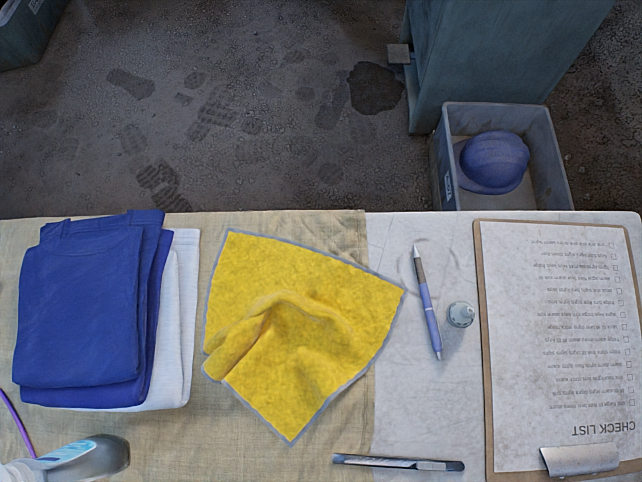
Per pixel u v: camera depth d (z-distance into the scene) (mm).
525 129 1200
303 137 1356
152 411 388
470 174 1151
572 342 404
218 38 1518
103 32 1556
